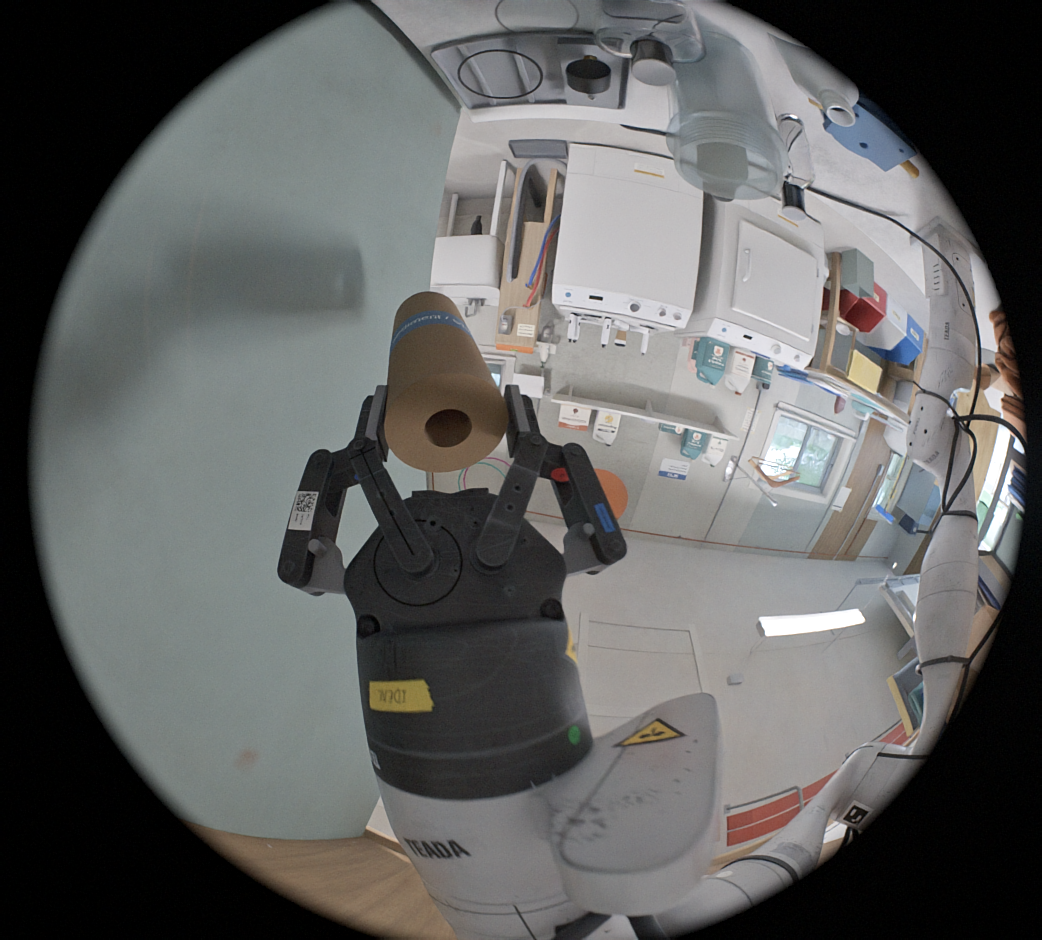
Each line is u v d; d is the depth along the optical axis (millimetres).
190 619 87
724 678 1233
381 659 57
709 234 1088
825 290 1240
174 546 86
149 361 58
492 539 95
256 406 149
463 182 1402
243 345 125
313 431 213
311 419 208
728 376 1359
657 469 2283
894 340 927
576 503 126
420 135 185
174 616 74
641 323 1333
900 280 521
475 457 163
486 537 95
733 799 502
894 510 1744
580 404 1954
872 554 2032
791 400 1794
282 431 178
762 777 552
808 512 2101
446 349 137
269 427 165
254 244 101
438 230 1827
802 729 713
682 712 63
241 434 140
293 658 186
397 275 269
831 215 574
